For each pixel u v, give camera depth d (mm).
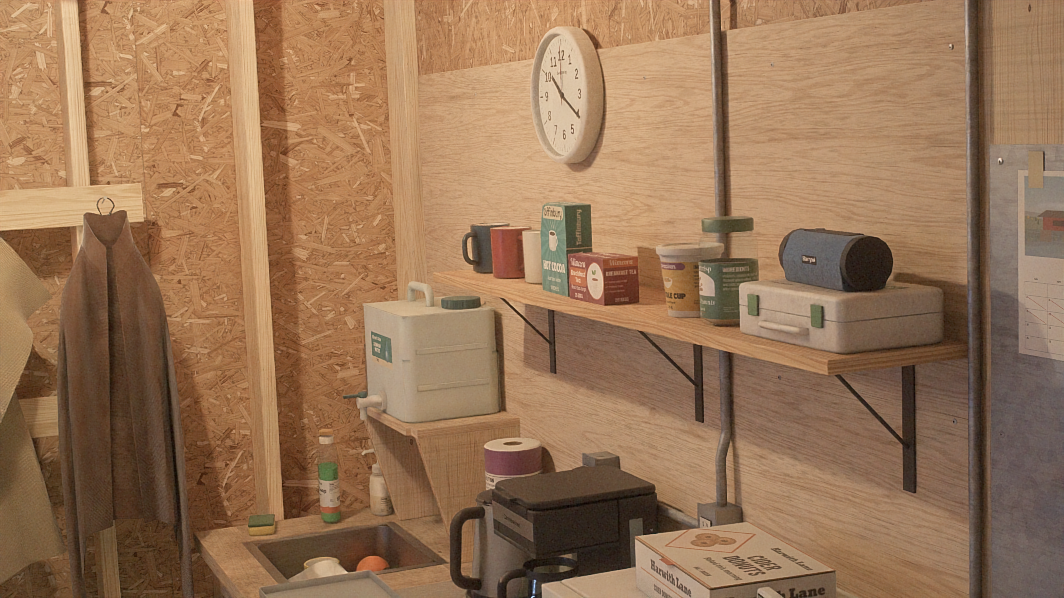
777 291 1893
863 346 1785
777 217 2209
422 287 3331
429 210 3655
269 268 3726
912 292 1809
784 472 2248
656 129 2537
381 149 3816
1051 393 1699
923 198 1890
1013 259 1740
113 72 3535
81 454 3312
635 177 2623
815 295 1816
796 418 2205
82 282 3315
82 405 3303
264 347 3595
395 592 2940
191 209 3637
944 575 1911
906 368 1943
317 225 3766
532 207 3060
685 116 2440
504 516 2582
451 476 3165
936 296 1822
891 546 2012
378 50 3790
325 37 3733
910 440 1948
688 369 2501
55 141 3496
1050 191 1673
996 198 1759
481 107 3279
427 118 3614
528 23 3036
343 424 3838
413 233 3722
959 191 1824
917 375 1930
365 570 3097
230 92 3650
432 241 3653
